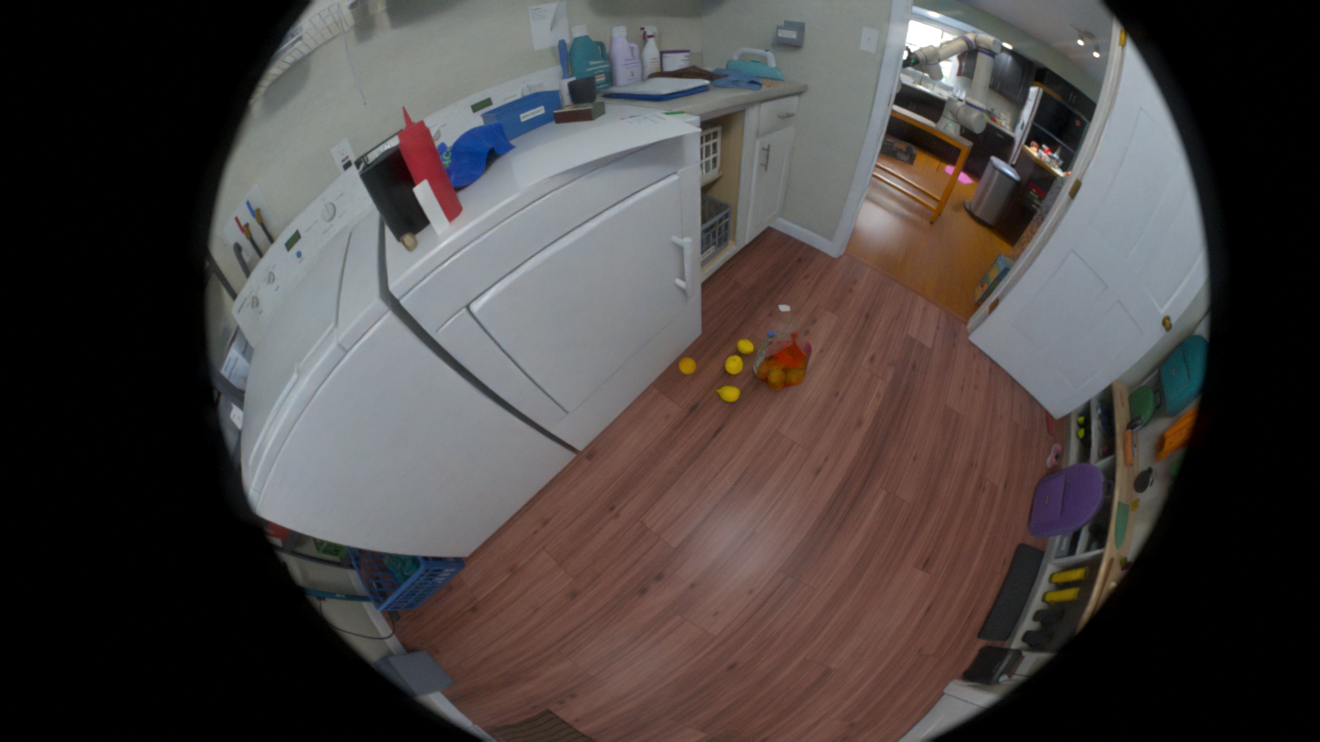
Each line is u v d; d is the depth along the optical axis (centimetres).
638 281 74.3
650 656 48.0
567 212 48.7
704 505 87.5
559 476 90.8
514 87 65.1
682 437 103.7
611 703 29.5
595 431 96.9
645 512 85.2
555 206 46.0
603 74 86.7
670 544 78.0
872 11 68.9
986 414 100.3
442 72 50.7
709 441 102.9
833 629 52.8
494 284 45.0
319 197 29.7
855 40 83.4
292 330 19.3
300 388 14.2
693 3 101.9
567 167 43.2
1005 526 62.4
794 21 91.1
